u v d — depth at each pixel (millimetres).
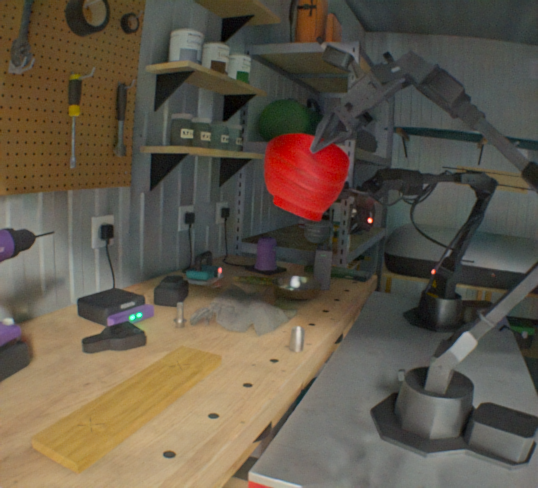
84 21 866
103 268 1183
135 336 854
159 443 553
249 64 1547
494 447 565
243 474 1358
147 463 505
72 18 856
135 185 1276
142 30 1173
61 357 774
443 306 1164
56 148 944
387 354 987
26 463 453
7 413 553
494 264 2885
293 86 2323
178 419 620
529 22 2775
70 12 850
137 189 1290
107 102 1077
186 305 1162
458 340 614
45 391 640
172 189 1457
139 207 1309
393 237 3264
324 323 1088
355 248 1909
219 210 1751
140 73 1208
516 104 3453
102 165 1103
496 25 3047
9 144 813
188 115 1283
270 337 979
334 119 708
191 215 1523
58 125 936
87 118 1021
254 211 2068
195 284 1372
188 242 1592
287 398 789
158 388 674
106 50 1029
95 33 978
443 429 621
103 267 1183
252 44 1744
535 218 3539
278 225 2370
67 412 592
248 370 807
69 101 933
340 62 647
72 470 462
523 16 2694
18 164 846
